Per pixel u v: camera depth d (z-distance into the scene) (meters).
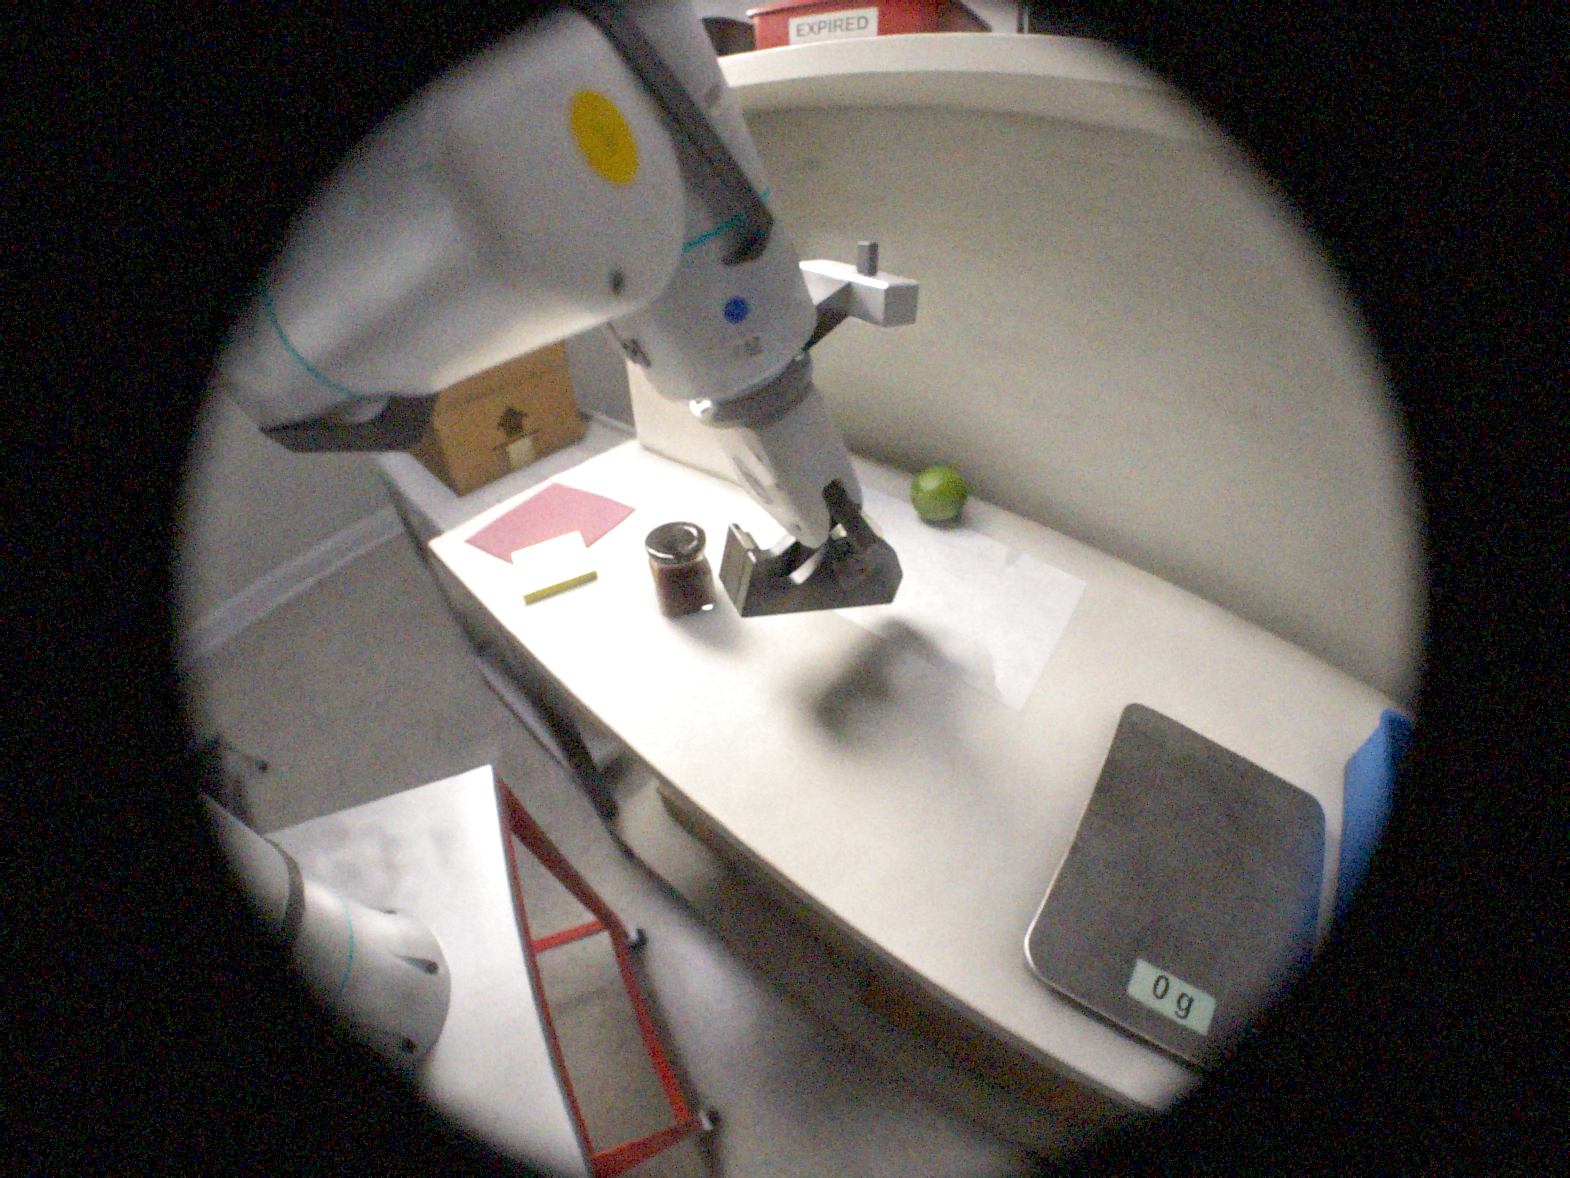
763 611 0.390
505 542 0.567
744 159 0.185
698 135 0.150
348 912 0.290
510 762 1.329
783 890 0.843
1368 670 0.438
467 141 0.083
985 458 0.653
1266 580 0.489
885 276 0.274
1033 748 0.388
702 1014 0.915
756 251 0.194
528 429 0.916
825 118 0.520
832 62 0.319
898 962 0.284
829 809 0.352
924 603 0.507
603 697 0.416
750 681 0.434
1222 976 0.232
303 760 1.250
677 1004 0.927
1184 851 0.297
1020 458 0.622
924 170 0.496
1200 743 0.360
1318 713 0.400
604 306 0.132
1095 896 0.281
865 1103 0.791
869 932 0.291
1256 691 0.424
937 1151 0.714
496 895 0.421
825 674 0.441
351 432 0.169
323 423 0.169
